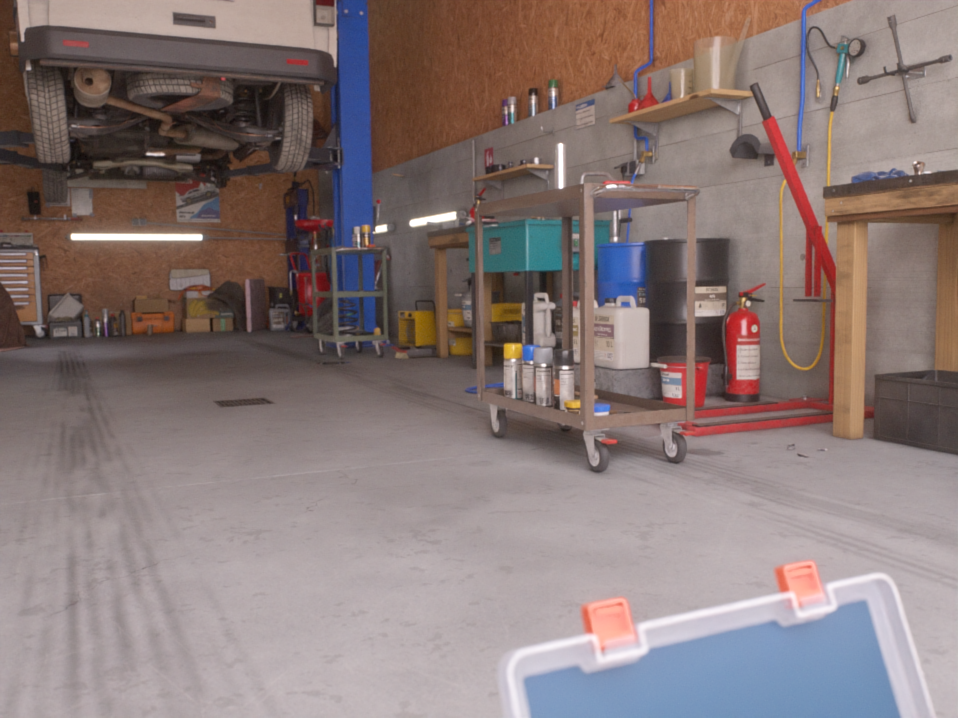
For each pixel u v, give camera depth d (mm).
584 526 2050
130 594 1649
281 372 5648
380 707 1197
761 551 1845
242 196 10893
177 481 2584
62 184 8271
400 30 8633
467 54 7271
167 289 10623
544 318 5103
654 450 2930
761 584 1648
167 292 10625
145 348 7945
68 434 3429
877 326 3613
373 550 1894
